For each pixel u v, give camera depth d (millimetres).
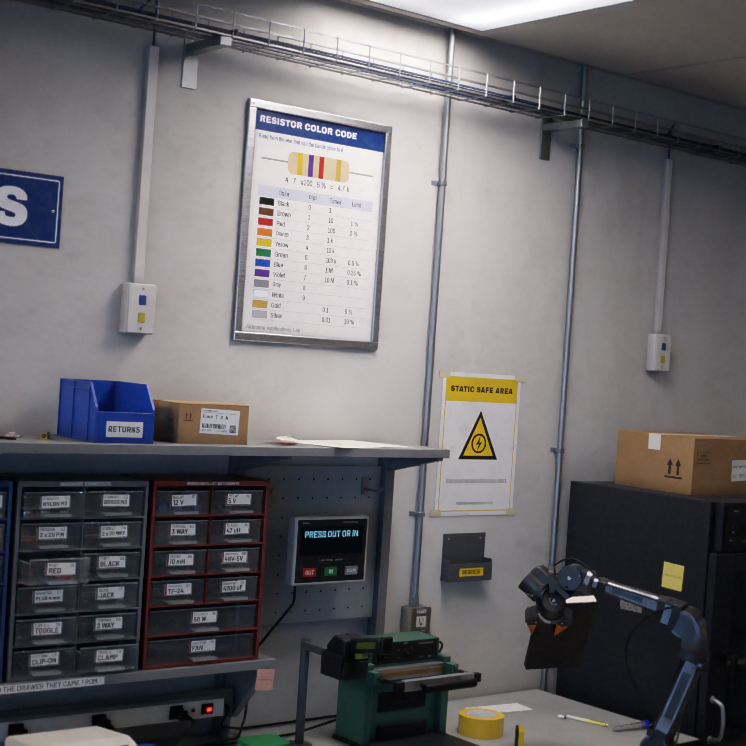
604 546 4027
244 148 3414
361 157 3635
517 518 4062
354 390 3664
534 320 4066
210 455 3091
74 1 2958
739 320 4672
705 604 3746
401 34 3704
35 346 3096
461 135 3854
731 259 4629
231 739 3312
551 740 3555
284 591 3518
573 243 4126
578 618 3388
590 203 4190
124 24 3152
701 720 3733
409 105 3733
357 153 3626
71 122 3123
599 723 3738
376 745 3361
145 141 3225
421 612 3788
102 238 3186
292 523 3409
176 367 3325
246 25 3399
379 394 3717
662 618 3038
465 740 3458
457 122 3842
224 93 3370
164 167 3278
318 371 3588
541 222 4064
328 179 3572
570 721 3763
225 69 3368
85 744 2682
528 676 4124
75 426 3023
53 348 3124
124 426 2982
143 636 3064
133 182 3229
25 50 3046
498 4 3506
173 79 3281
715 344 4597
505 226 3975
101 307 3193
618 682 3962
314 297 3563
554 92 4072
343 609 3639
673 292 4450
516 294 4015
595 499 4063
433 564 3867
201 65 3326
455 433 3891
